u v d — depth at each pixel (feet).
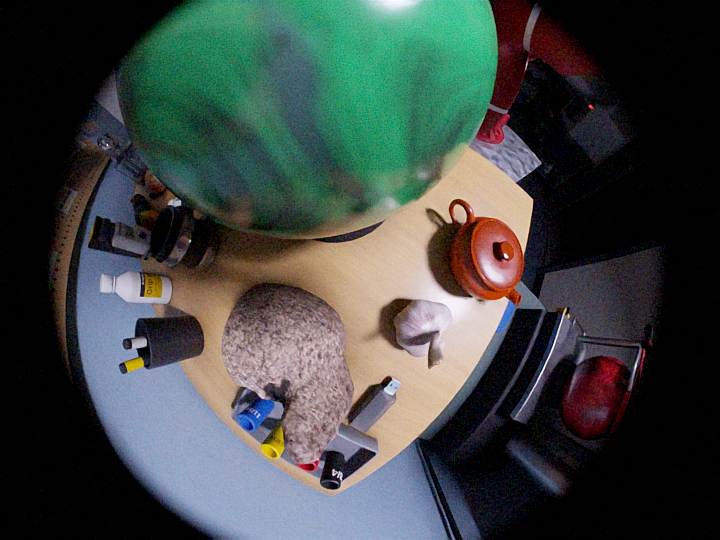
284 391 0.255
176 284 0.594
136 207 0.603
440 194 0.620
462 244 0.448
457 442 0.823
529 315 1.105
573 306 1.682
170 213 0.422
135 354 0.305
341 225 0.212
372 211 0.194
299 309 0.340
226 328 0.265
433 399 0.456
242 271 0.588
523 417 0.597
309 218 0.171
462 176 0.639
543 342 0.823
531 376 0.743
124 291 0.300
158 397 0.277
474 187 0.625
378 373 0.492
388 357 0.503
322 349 0.312
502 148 0.963
